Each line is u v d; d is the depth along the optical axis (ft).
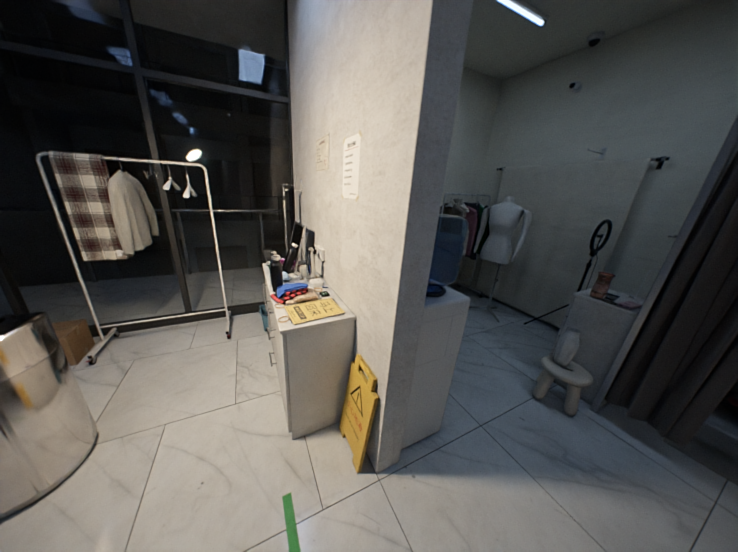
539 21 6.541
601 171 7.559
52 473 3.642
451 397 5.852
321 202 5.611
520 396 5.979
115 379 5.875
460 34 2.268
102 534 3.288
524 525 3.601
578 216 8.192
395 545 3.334
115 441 4.479
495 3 6.245
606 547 3.403
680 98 6.232
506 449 4.693
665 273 4.447
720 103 5.715
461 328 4.068
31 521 3.371
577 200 8.164
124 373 6.072
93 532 3.302
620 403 5.292
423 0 2.155
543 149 9.197
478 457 4.525
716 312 4.061
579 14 6.451
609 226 7.161
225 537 3.327
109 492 3.739
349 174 4.000
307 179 6.605
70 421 3.846
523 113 9.714
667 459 4.636
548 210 8.985
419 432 4.599
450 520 3.621
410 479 4.123
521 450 4.687
